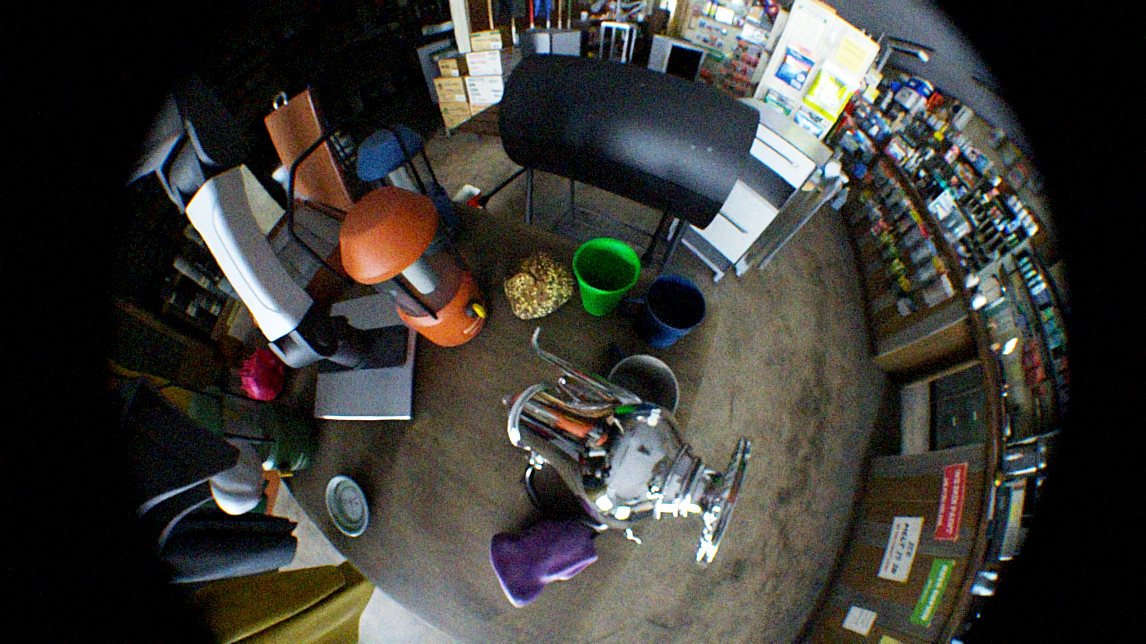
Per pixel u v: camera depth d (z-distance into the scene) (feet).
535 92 1.562
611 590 0.808
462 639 0.628
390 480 0.912
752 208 2.948
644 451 0.507
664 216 1.849
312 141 0.712
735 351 4.035
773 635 1.996
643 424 0.551
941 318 2.178
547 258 1.255
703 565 0.364
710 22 5.163
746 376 3.879
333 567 0.713
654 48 5.960
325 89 4.889
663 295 1.242
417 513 0.873
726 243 3.703
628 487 0.479
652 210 5.136
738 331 4.181
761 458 3.377
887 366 3.905
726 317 4.268
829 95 2.000
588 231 4.776
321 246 1.206
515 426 0.794
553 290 1.195
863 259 5.106
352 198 1.069
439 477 0.949
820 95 2.113
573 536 0.750
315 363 1.068
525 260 1.245
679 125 1.431
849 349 4.241
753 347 4.085
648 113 1.450
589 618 0.745
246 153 2.967
